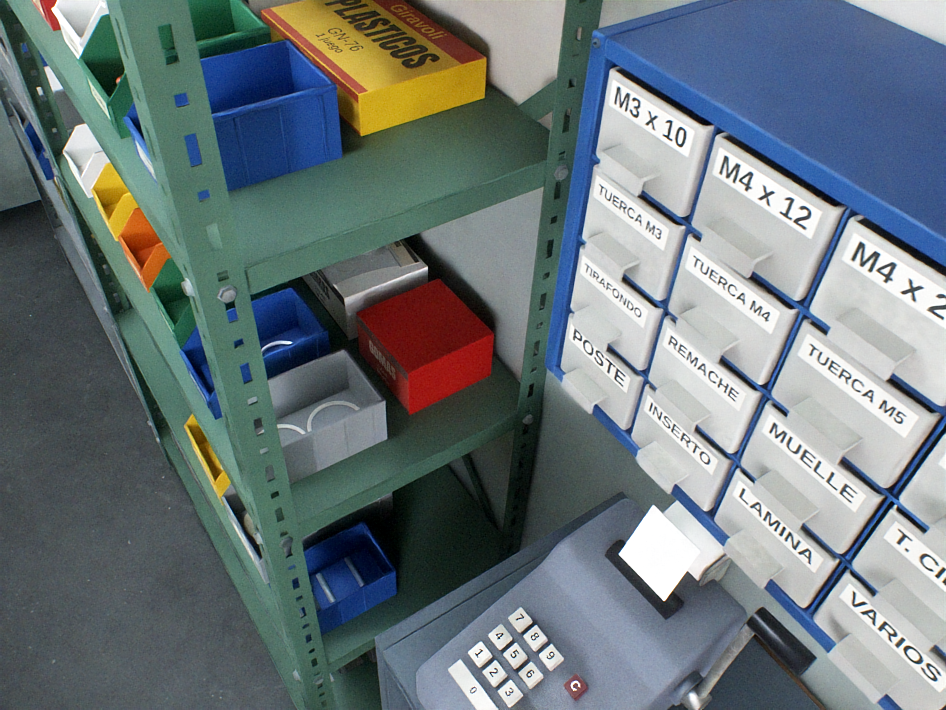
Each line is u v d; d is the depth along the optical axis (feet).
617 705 2.311
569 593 2.511
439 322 3.460
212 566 6.088
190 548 6.187
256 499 2.795
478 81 2.769
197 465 4.733
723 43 1.522
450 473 4.756
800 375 1.436
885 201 1.176
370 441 3.290
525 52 2.684
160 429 6.480
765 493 1.556
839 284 1.293
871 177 1.218
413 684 2.641
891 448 1.330
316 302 3.909
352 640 4.027
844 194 1.223
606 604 2.440
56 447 6.805
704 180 1.453
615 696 2.325
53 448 6.797
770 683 2.685
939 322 1.170
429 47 2.766
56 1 3.023
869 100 1.386
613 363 1.917
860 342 1.237
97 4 2.999
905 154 1.267
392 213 2.345
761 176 1.340
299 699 5.040
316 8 2.954
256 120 2.298
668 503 2.989
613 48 1.518
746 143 1.343
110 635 5.688
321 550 4.160
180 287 3.839
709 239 1.423
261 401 2.505
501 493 4.304
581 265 1.874
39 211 9.060
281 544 3.044
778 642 2.122
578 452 3.419
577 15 2.262
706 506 1.827
